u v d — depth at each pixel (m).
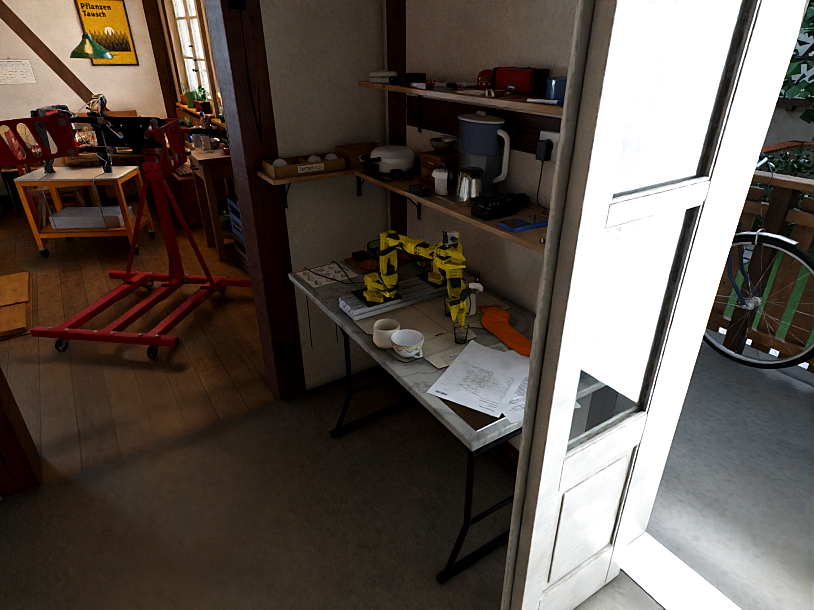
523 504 1.291
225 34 1.852
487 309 1.764
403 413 2.499
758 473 2.164
